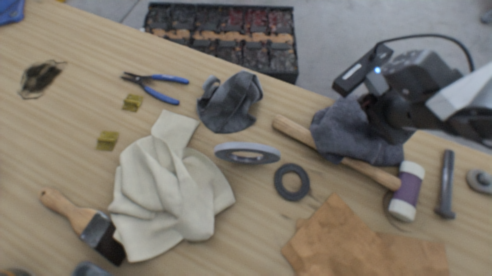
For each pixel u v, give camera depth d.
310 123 0.623
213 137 0.609
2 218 0.532
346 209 0.529
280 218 0.524
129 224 0.505
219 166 0.576
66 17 0.804
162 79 0.681
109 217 0.530
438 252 0.491
